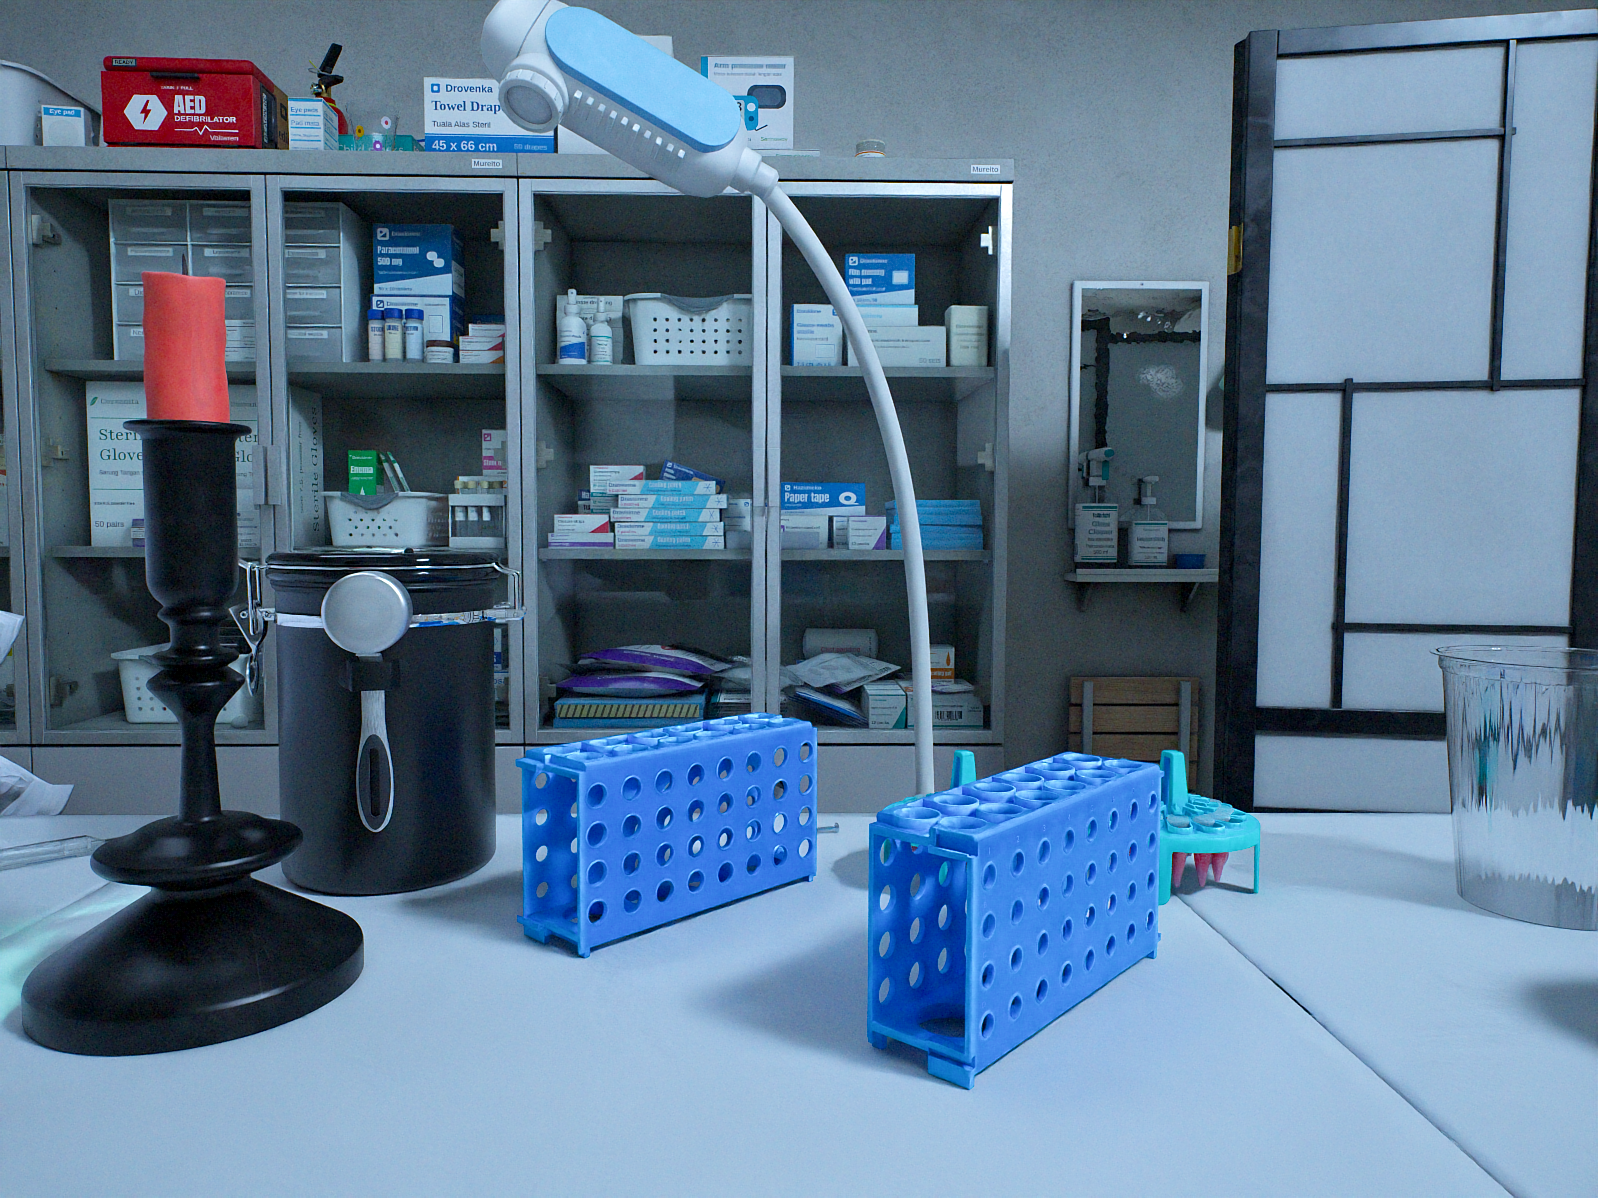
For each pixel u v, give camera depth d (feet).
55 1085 1.305
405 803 1.970
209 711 1.546
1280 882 2.073
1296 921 1.866
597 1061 1.364
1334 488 4.444
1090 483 7.578
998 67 7.564
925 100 7.567
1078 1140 1.192
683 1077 1.325
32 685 6.237
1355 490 4.432
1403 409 4.388
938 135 7.583
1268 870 2.145
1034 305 7.666
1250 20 7.581
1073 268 7.657
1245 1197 1.093
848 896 1.980
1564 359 4.289
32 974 1.492
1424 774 4.455
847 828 2.436
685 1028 1.454
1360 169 4.361
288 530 6.221
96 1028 1.373
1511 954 1.727
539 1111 1.247
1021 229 7.633
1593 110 4.225
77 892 1.993
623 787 1.724
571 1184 1.109
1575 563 4.317
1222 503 4.583
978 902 1.289
